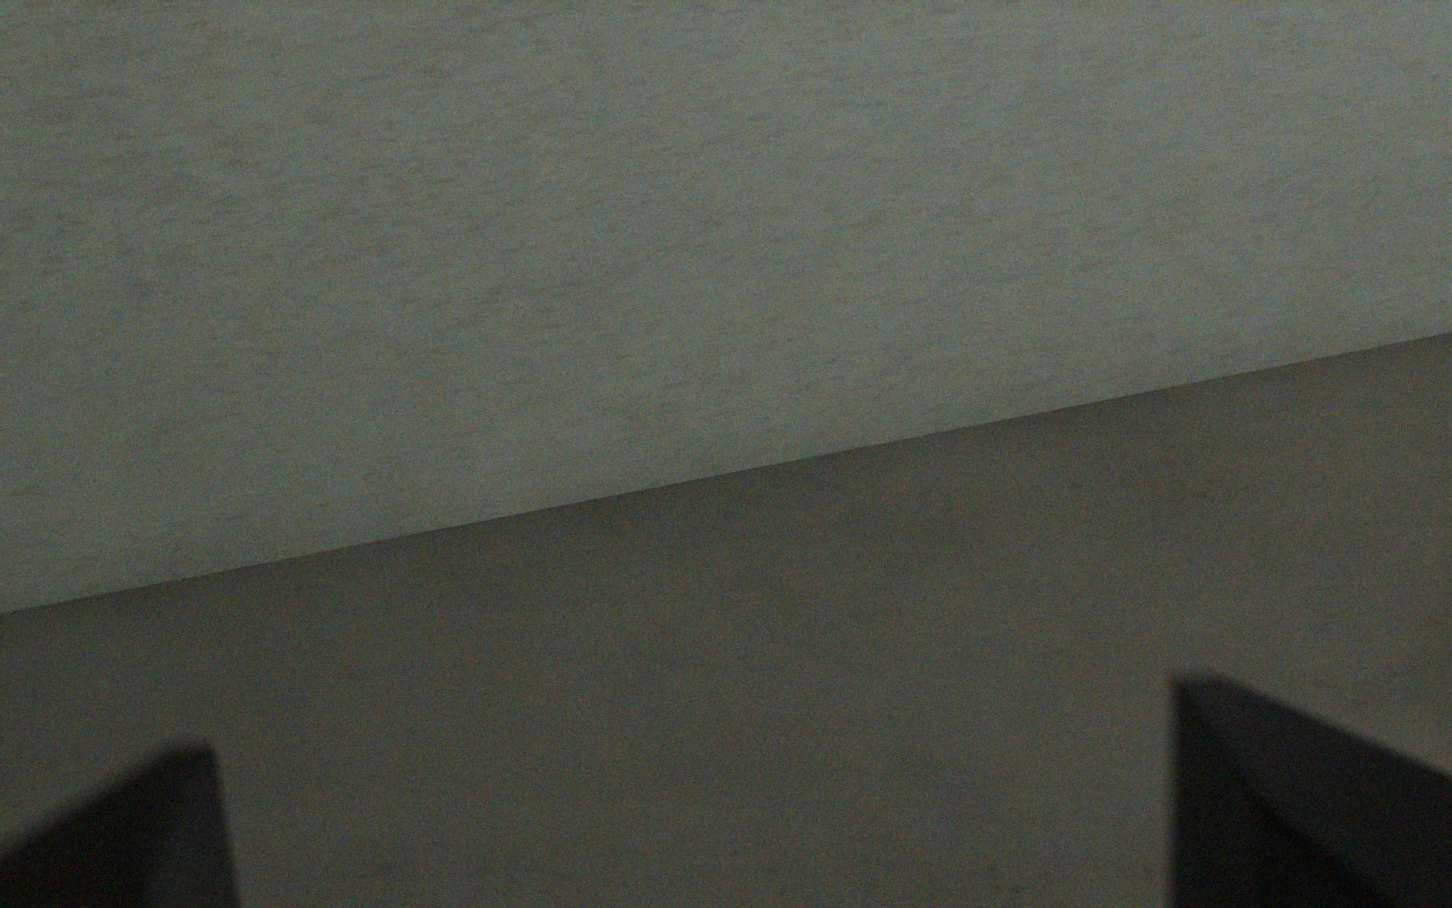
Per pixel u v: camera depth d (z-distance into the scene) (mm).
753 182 2046
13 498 2021
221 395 2023
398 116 1960
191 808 106
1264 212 2158
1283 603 2001
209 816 110
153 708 1971
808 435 2152
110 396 2003
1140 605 2007
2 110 1891
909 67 2034
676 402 2113
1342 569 2027
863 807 1861
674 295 2072
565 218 2024
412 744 1930
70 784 1913
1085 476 2126
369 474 2080
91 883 96
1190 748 110
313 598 2057
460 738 1932
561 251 2035
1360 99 2133
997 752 1896
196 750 111
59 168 1919
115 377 1998
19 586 2053
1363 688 1927
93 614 2054
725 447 2140
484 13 1941
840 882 1808
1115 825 1836
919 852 1826
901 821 1849
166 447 2031
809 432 2151
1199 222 2149
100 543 2053
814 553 2070
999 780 1875
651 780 1891
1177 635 1980
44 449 2009
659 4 1968
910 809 1857
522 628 2020
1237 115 2115
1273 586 2016
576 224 2028
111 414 2010
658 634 2008
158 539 2063
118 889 96
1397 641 1963
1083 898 1787
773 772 1891
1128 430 2168
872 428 2163
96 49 1887
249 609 2051
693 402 2116
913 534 2082
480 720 1946
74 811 104
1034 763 1886
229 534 2075
